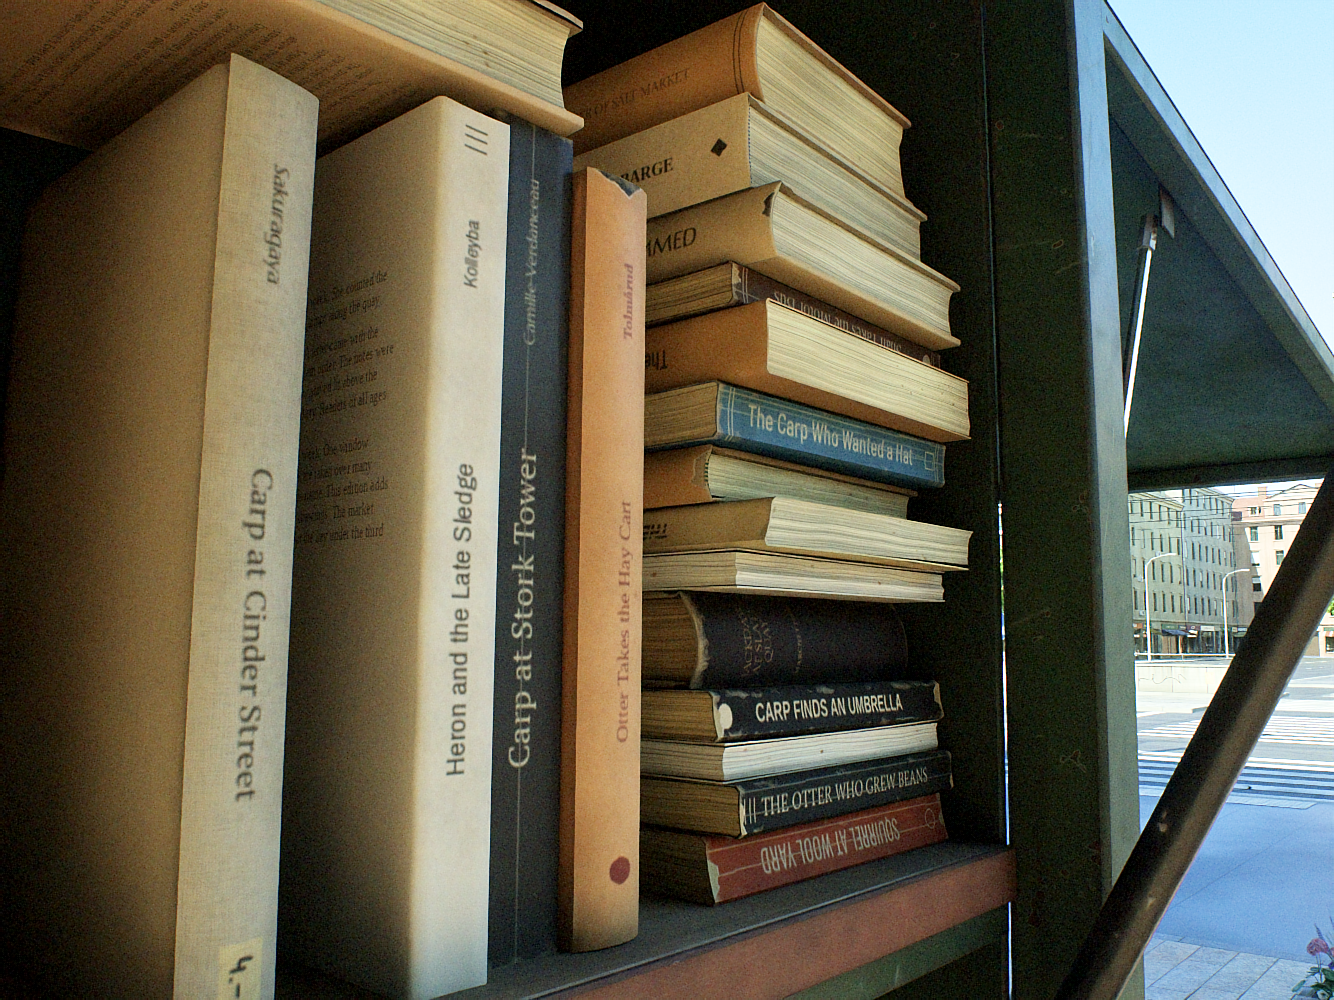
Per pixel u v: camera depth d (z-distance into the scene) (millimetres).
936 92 473
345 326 273
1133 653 433
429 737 239
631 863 283
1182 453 1384
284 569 217
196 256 215
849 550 360
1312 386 1037
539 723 274
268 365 214
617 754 281
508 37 283
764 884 337
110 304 242
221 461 206
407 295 256
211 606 202
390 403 256
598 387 289
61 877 230
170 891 199
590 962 263
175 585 207
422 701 239
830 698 376
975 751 432
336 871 252
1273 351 1024
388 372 258
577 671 279
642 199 308
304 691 268
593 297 292
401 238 260
